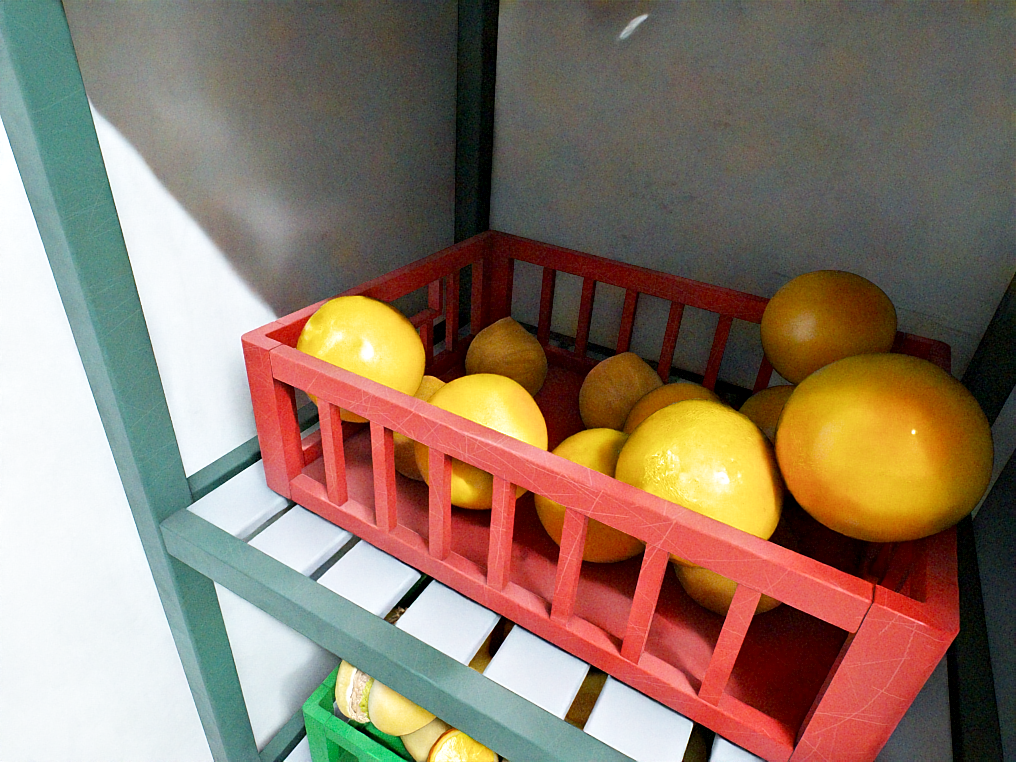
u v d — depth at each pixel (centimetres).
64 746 47.9
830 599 25.4
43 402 38.9
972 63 45.9
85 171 32.5
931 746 33.1
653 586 30.3
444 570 38.6
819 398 27.3
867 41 48.3
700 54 54.2
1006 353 49.7
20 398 37.7
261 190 48.5
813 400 27.5
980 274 51.1
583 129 61.9
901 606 24.4
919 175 50.3
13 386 37.2
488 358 52.6
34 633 43.0
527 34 60.6
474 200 67.5
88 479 43.1
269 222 50.1
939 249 51.8
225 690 54.8
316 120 51.2
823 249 56.0
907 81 48.2
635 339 69.0
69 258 33.5
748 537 27.2
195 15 40.0
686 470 29.2
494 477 32.9
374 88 55.9
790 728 30.7
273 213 50.2
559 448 39.7
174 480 43.3
